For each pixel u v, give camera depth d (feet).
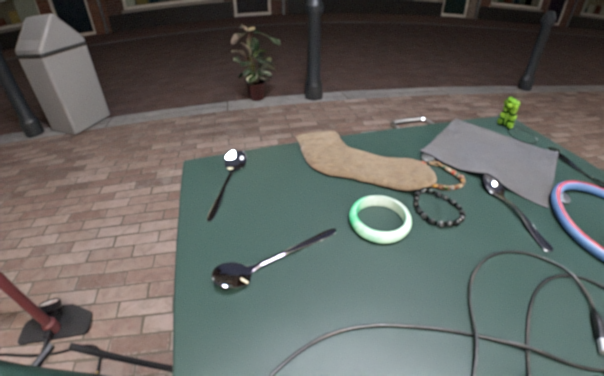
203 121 6.984
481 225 1.062
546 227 1.038
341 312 0.805
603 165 5.431
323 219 1.107
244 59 11.729
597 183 1.262
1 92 10.264
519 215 1.070
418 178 1.229
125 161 5.601
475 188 1.244
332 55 12.083
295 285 0.879
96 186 4.935
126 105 8.080
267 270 0.924
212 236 1.039
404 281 0.881
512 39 18.550
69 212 4.366
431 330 0.748
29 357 2.529
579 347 0.668
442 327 0.744
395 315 0.791
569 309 0.759
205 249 0.991
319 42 7.094
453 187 1.221
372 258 0.957
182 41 15.983
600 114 7.793
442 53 13.133
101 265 3.547
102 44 17.705
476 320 0.761
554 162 1.406
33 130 6.595
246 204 1.178
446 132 1.660
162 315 3.041
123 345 2.727
